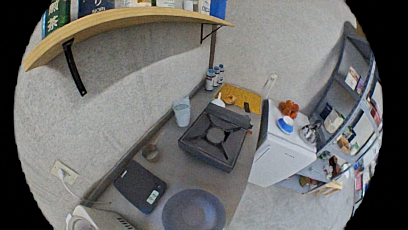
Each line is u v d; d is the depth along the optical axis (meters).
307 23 0.358
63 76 0.129
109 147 0.353
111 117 0.333
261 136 0.733
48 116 0.104
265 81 0.870
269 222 0.698
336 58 0.329
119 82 0.318
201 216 0.308
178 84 0.661
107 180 0.337
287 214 0.706
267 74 0.823
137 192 0.344
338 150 0.355
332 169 0.531
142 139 0.505
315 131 0.489
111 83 0.291
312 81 0.602
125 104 0.377
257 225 0.705
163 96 0.578
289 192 0.926
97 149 0.298
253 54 0.784
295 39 0.509
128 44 0.282
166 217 0.261
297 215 0.639
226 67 0.985
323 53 0.406
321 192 0.656
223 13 0.456
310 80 0.610
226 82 1.086
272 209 0.816
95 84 0.238
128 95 0.376
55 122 0.130
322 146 0.453
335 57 0.333
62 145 0.156
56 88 0.117
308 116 0.781
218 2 0.401
